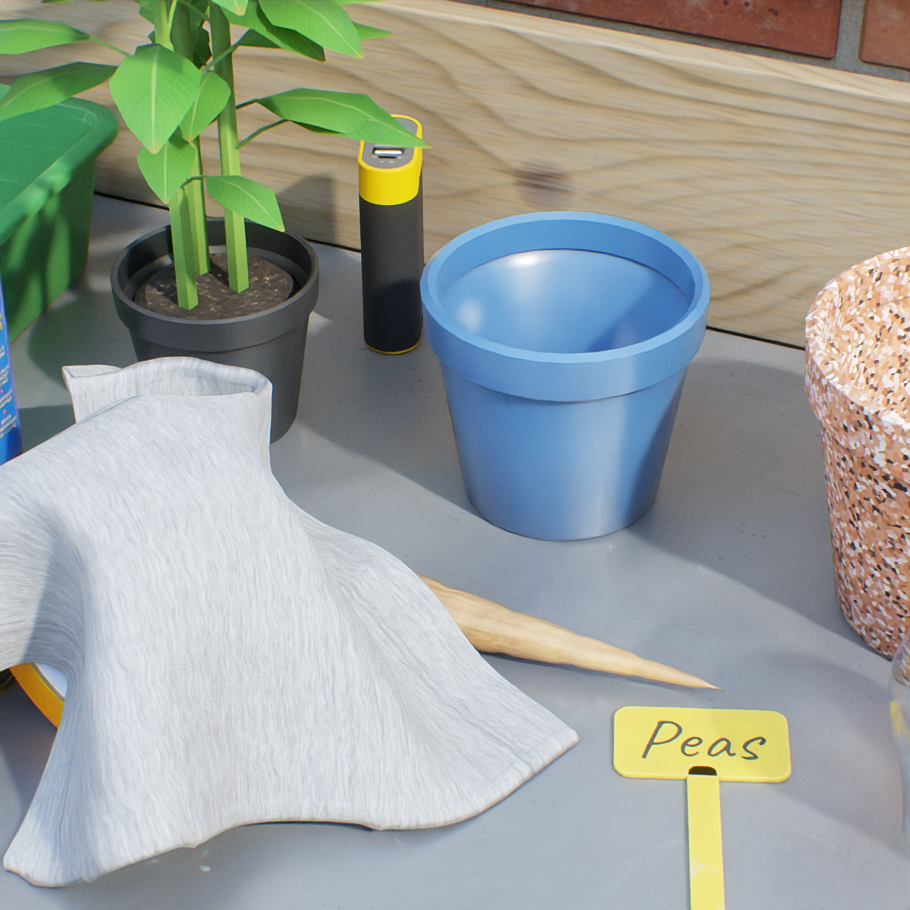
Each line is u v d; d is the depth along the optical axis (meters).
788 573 0.930
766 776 0.834
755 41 1.024
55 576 0.805
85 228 1.103
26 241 1.048
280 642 0.798
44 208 1.055
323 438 1.009
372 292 1.045
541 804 0.827
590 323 0.981
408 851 0.809
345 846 0.811
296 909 0.787
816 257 1.032
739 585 0.924
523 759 0.839
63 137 1.106
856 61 1.015
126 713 0.760
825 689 0.874
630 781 0.835
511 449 0.919
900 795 0.828
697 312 0.904
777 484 0.978
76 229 1.094
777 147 1.011
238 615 0.788
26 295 1.066
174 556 0.777
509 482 0.933
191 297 0.974
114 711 0.761
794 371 1.047
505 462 0.926
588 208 1.068
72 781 0.799
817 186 1.013
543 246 0.971
